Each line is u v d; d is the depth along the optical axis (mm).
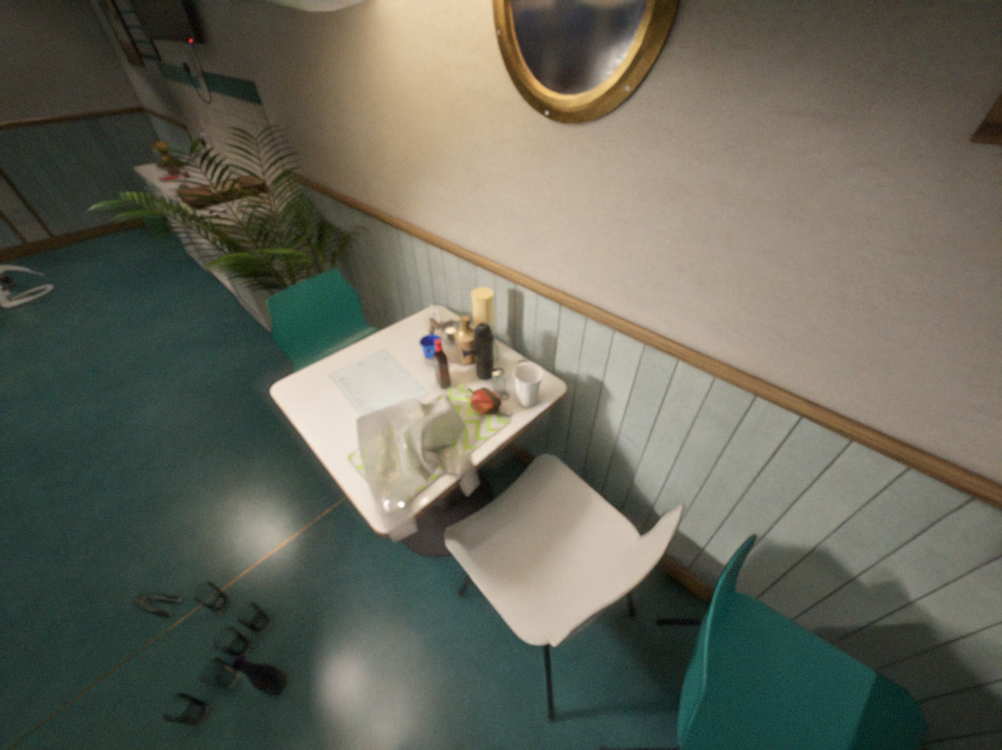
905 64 553
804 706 909
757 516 1112
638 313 1061
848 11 565
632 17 737
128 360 2552
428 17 1061
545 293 1237
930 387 709
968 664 903
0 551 1648
